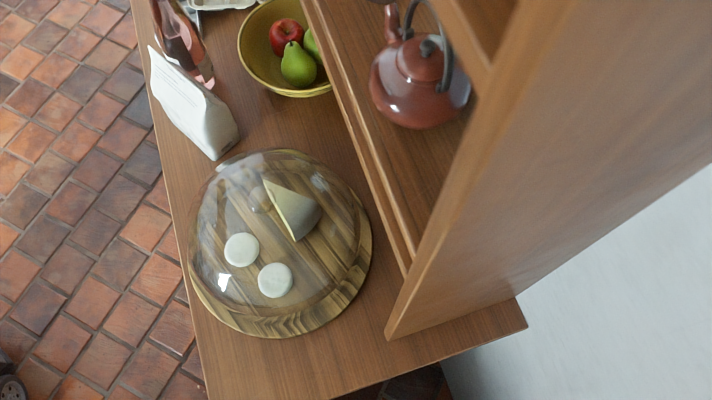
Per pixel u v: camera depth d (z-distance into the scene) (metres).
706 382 0.459
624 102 0.207
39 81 2.116
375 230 0.898
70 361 1.663
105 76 2.124
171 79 0.827
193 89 0.792
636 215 0.487
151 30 1.077
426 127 0.530
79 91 2.091
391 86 0.515
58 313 1.731
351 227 0.875
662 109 0.230
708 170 0.389
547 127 0.204
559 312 0.710
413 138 0.560
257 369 0.804
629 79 0.187
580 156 0.254
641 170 0.324
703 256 0.419
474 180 0.236
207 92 0.846
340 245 0.862
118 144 1.991
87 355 1.672
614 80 0.184
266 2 0.987
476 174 0.231
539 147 0.222
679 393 0.502
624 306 0.551
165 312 1.729
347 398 1.623
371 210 0.913
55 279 1.773
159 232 1.845
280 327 0.811
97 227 1.852
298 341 0.821
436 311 0.656
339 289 0.836
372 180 0.540
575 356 0.700
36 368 1.653
